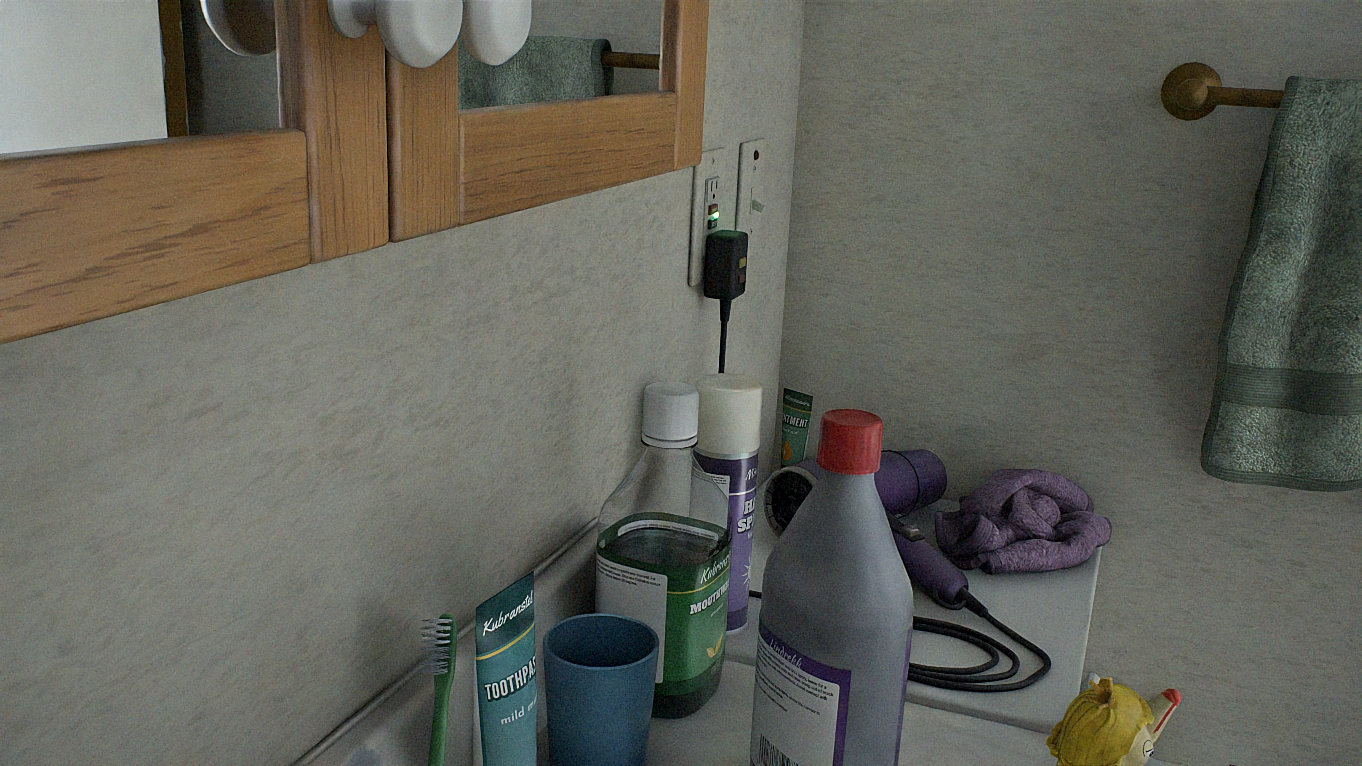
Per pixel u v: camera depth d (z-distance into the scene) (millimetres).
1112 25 1180
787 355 1384
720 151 1085
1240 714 1301
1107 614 1326
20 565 452
